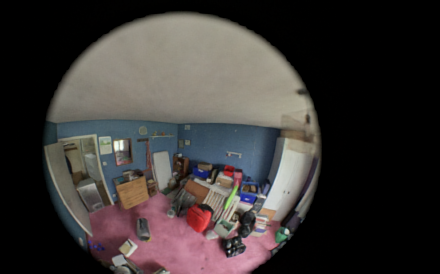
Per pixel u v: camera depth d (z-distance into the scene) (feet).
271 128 4.876
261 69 0.639
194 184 7.895
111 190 5.897
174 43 0.556
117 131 5.933
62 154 2.390
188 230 4.680
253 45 0.323
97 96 1.516
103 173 5.335
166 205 7.186
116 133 5.896
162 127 9.591
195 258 2.581
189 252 3.003
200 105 3.222
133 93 1.945
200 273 1.606
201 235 4.209
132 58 0.710
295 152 2.752
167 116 6.038
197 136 9.852
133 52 0.600
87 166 9.097
